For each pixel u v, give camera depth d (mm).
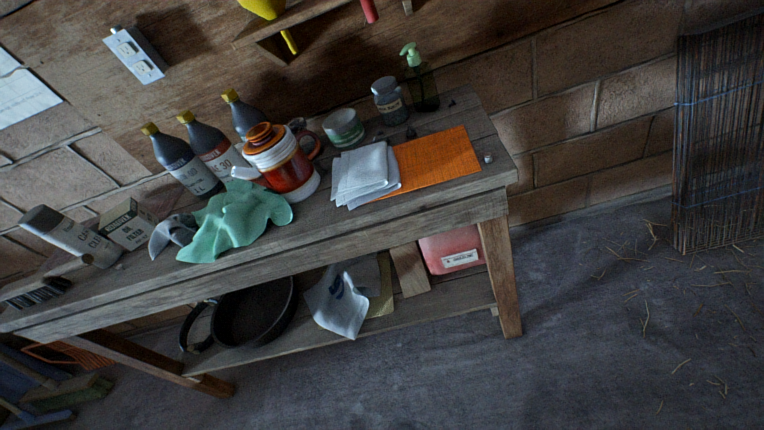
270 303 1295
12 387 1815
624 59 951
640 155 1214
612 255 1275
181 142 843
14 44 756
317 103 915
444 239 1008
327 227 675
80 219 1223
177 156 831
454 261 1058
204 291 792
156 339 1799
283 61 808
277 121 944
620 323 1109
